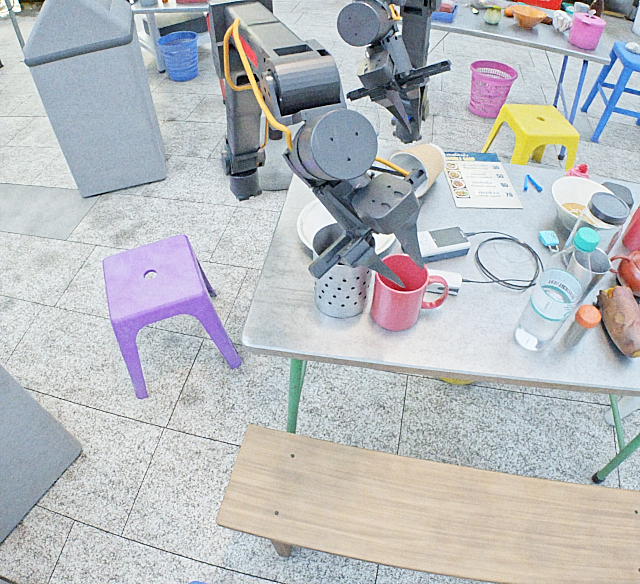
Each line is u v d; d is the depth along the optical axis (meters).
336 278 0.687
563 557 0.696
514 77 2.022
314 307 0.776
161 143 1.929
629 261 0.768
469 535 0.732
